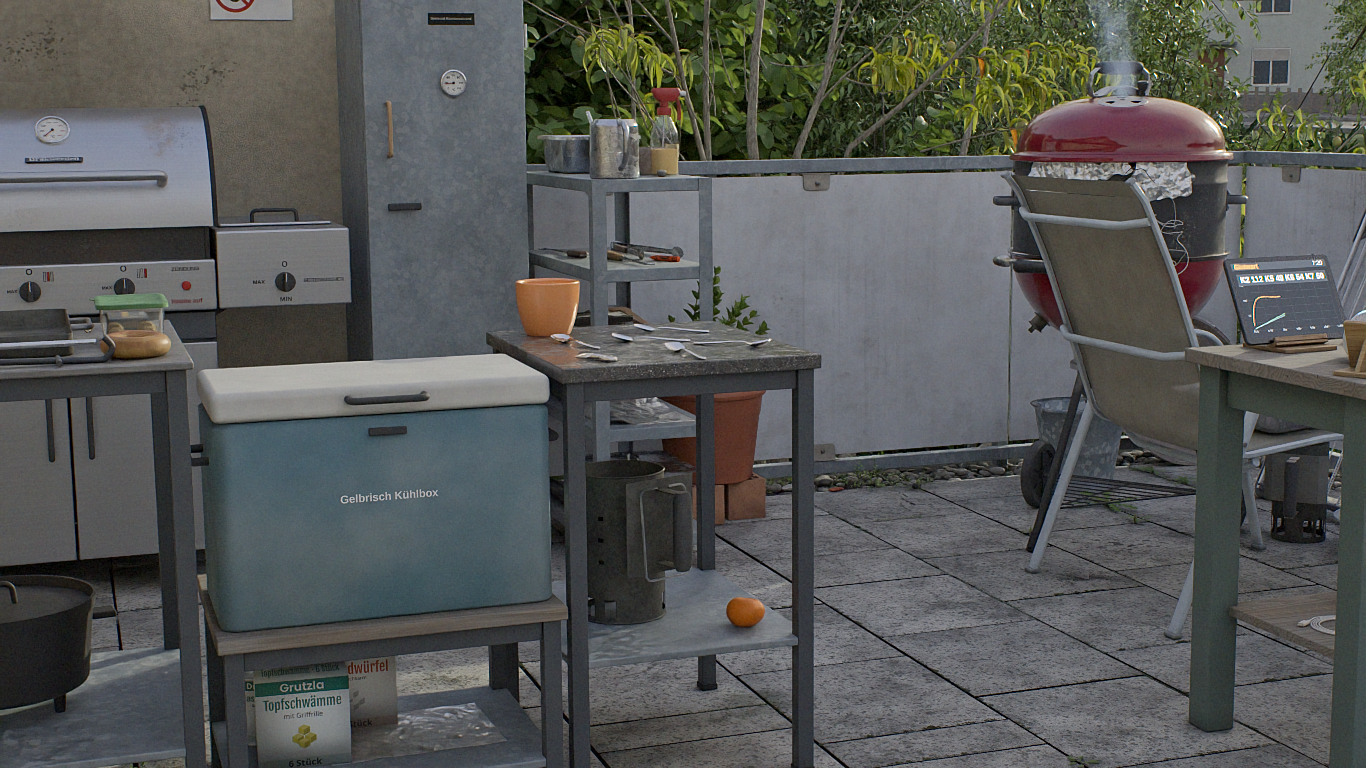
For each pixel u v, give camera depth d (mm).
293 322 5040
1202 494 3339
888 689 3643
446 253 4629
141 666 3175
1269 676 3699
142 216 4267
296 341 5050
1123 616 4149
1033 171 4716
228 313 4978
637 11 10216
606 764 3253
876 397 5679
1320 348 3264
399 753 3010
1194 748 3290
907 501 5381
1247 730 3382
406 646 2881
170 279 4292
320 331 5068
